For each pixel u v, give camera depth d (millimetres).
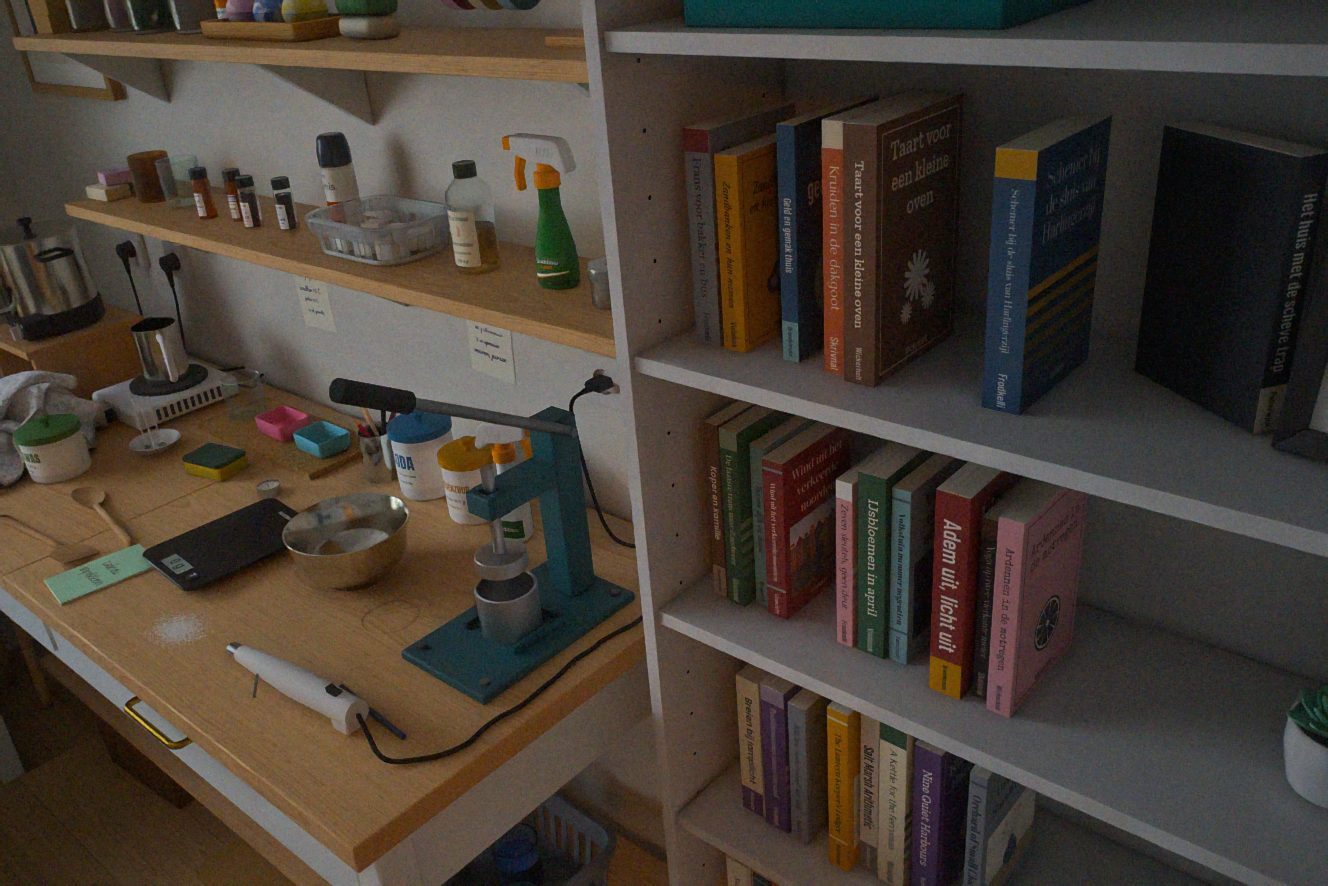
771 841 1360
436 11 1570
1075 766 1005
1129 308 1064
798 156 1002
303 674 1334
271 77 1905
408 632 1478
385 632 1482
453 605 1527
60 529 1811
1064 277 948
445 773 1232
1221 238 873
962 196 1133
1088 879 1274
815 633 1211
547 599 1498
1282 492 803
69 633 1556
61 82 2404
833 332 1036
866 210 952
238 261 2234
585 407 1691
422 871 1279
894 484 1083
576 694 1359
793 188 1011
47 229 2247
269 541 1687
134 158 2360
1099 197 965
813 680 1145
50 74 2425
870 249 964
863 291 985
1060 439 902
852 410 980
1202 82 948
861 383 1025
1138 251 1038
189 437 2100
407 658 1414
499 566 1372
